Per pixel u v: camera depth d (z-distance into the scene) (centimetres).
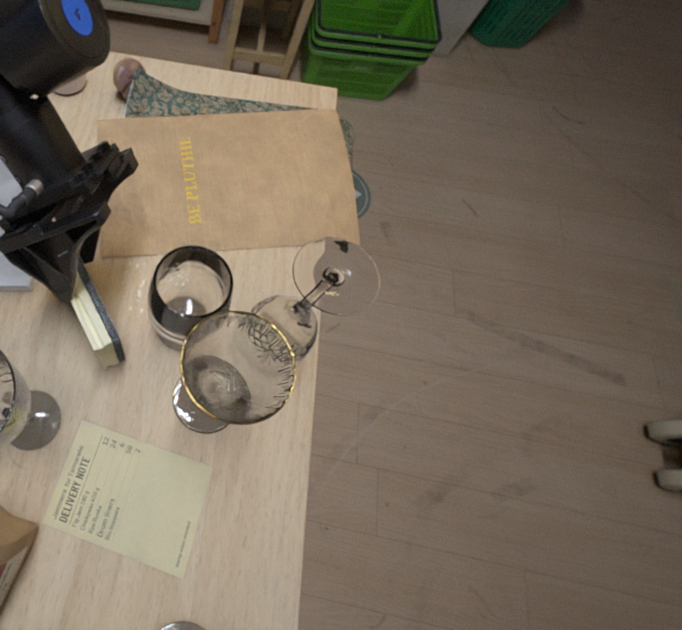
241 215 51.8
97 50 24.4
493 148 167.9
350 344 137.9
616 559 116.9
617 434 128.9
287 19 179.5
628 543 118.3
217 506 40.4
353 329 139.8
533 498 122.1
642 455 126.8
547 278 147.6
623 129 172.4
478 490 122.7
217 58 183.7
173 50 185.1
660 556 117.3
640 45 190.3
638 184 162.6
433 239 152.5
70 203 38.5
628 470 125.2
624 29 194.0
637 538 118.8
